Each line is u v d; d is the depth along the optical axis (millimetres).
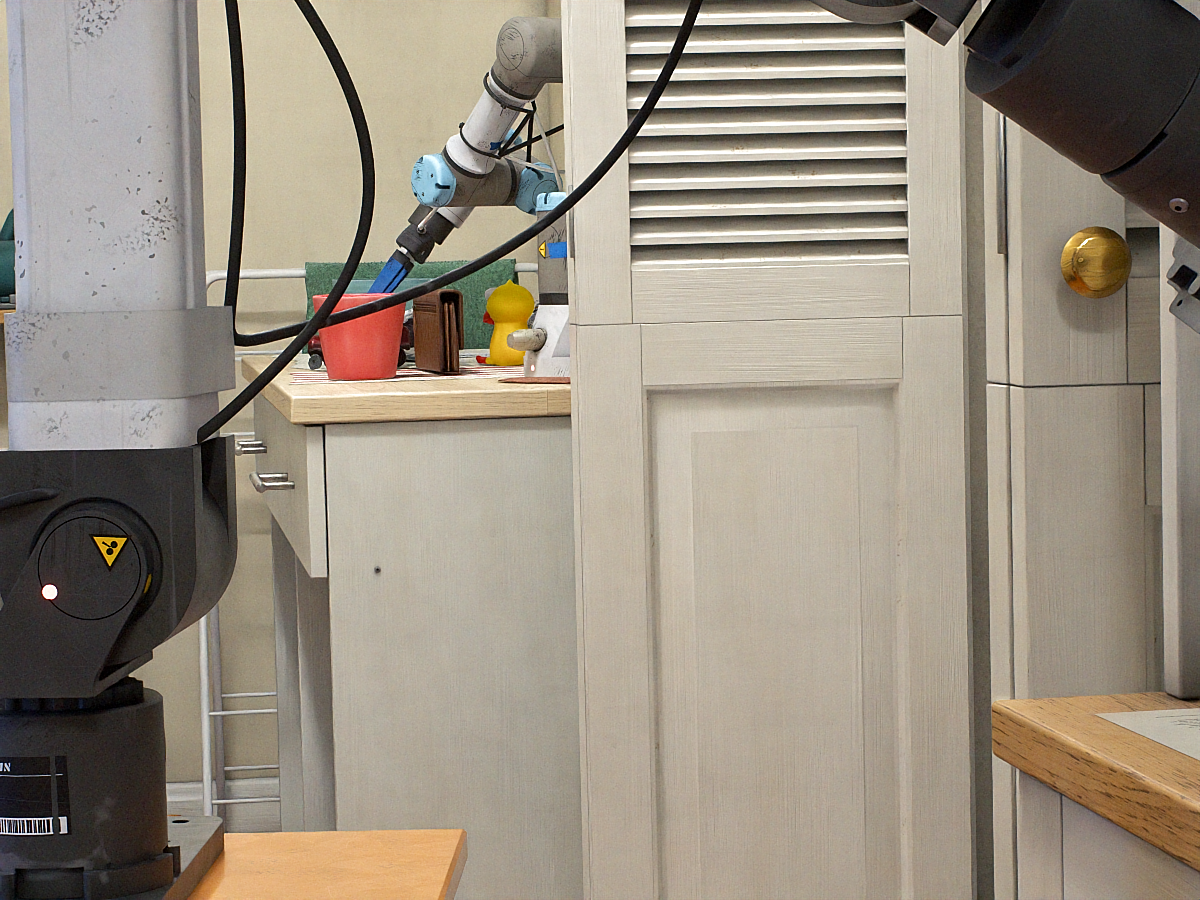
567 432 3017
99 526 870
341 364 3263
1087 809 1116
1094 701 1194
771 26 2780
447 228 3567
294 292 4857
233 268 930
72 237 882
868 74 2772
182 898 924
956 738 2821
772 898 2817
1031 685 1407
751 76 2762
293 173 4844
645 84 2773
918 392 2794
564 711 3036
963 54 2908
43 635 874
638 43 2754
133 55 877
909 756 2819
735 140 2780
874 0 851
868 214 2800
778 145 2777
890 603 2814
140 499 877
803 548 2796
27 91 880
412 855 991
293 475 3229
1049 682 1408
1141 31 856
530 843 3039
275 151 4836
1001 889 1465
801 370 2783
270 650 4890
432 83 4871
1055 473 1401
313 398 2966
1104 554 1406
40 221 882
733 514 2788
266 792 4891
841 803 2816
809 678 2805
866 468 2798
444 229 3564
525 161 3499
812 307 2780
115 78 878
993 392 1447
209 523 905
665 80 1000
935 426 2798
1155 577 1414
